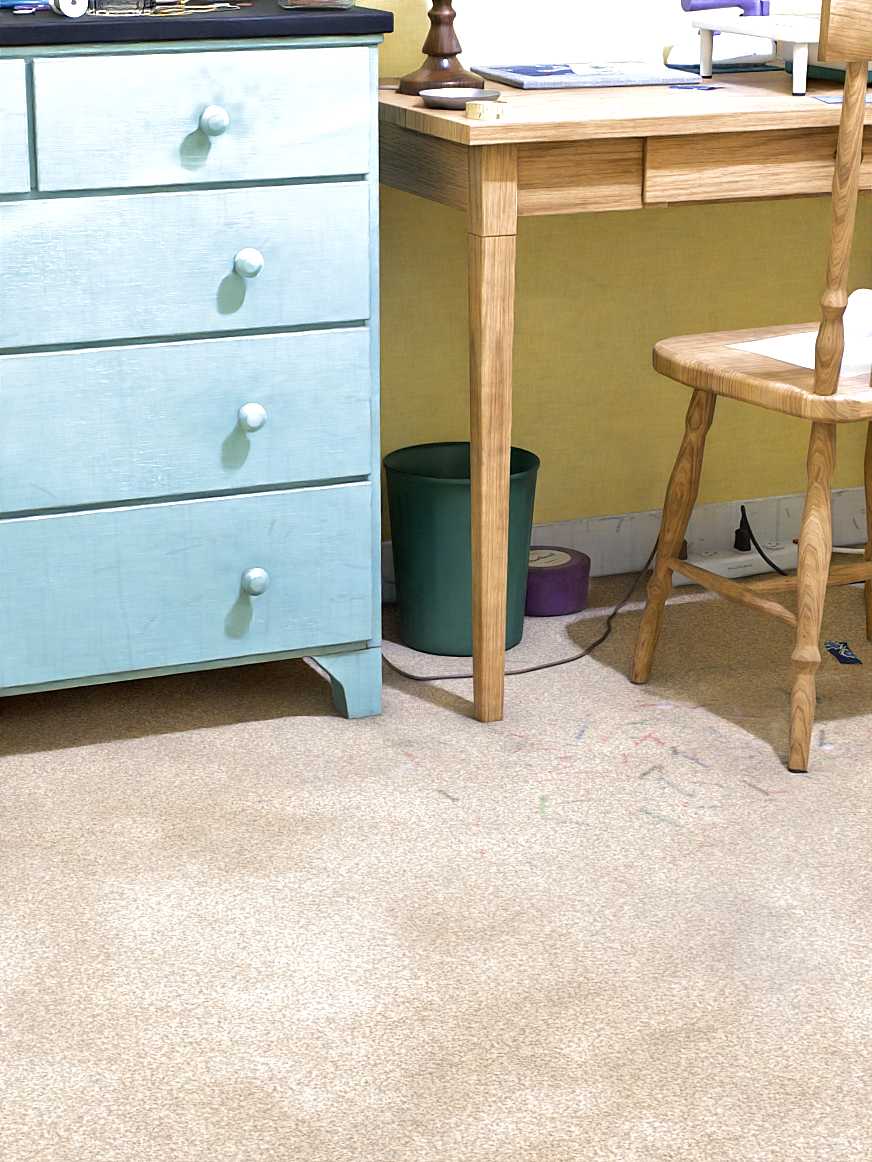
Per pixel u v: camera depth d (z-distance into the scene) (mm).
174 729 3098
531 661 3349
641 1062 2267
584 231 3578
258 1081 2233
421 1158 2104
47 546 2905
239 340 2930
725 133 3022
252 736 3075
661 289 3652
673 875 2669
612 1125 2157
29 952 2487
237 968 2453
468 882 2652
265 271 2920
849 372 2955
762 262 3706
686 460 3149
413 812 2839
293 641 3061
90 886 2641
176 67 2814
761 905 2595
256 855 2721
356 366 2997
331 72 2887
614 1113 2178
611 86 3263
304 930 2537
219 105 2845
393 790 2903
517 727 3105
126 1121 2164
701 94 3175
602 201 2993
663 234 3629
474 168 2933
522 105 3052
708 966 2457
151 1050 2289
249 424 2927
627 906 2593
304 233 2926
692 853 2726
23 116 2761
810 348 3089
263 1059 2272
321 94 2889
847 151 2719
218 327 2916
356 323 2993
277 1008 2370
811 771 2962
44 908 2588
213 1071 2251
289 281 2935
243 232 2897
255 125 2868
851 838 2766
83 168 2803
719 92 3199
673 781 2931
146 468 2927
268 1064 2263
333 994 2398
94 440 2893
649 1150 2117
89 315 2851
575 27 3489
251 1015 2356
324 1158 2104
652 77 3277
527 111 2989
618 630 3478
